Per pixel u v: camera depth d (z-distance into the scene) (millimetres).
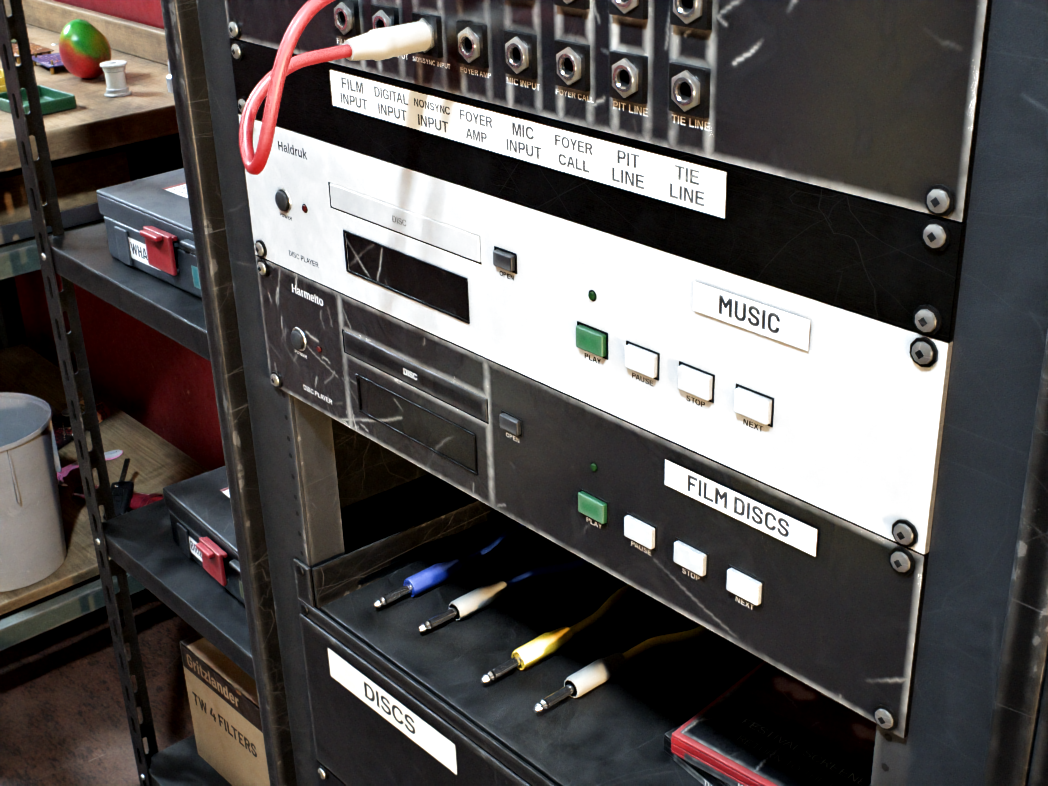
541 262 650
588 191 610
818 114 503
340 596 969
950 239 477
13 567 2020
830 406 543
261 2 765
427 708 877
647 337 611
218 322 907
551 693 866
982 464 501
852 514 551
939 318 490
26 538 2013
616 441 650
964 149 463
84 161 1895
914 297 497
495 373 706
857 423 535
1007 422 487
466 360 722
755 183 536
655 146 572
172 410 2528
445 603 959
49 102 1832
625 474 652
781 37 505
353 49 630
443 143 679
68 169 1884
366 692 932
